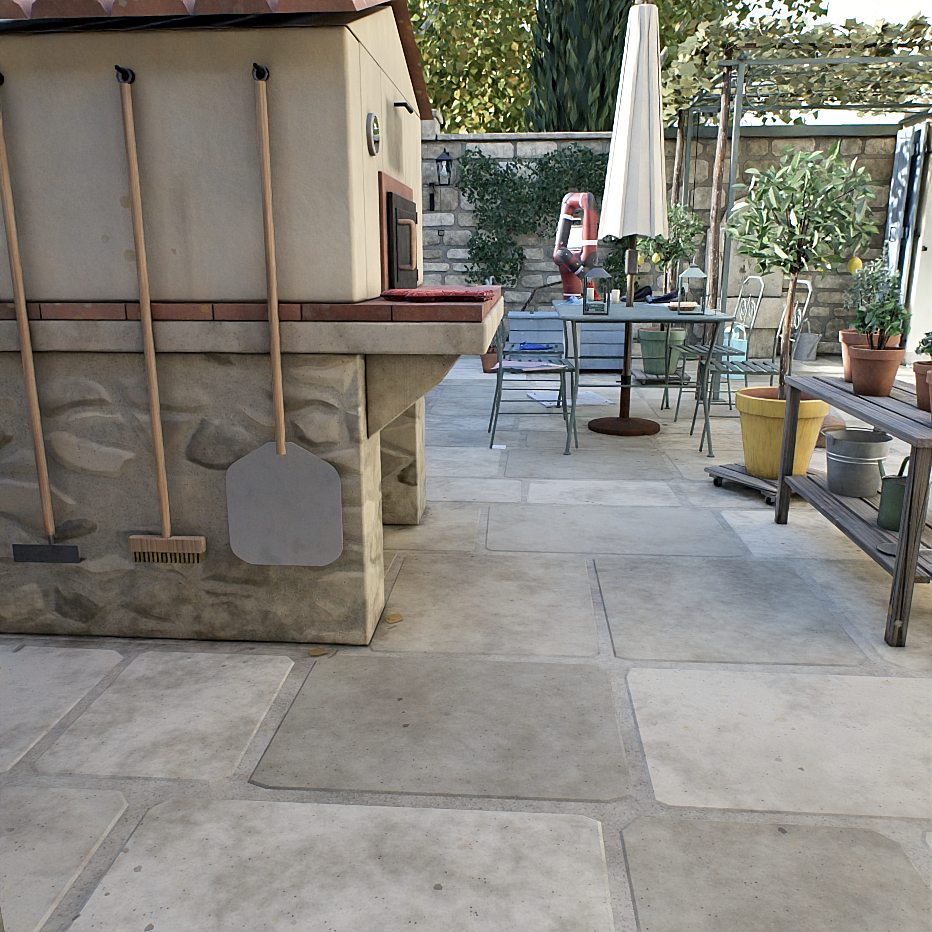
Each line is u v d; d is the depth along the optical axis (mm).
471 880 1377
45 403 2097
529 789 1611
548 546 2962
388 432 3102
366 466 2129
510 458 4250
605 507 3421
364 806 1563
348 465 2078
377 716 1868
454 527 3171
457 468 4054
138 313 2000
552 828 1502
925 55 5480
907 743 1762
